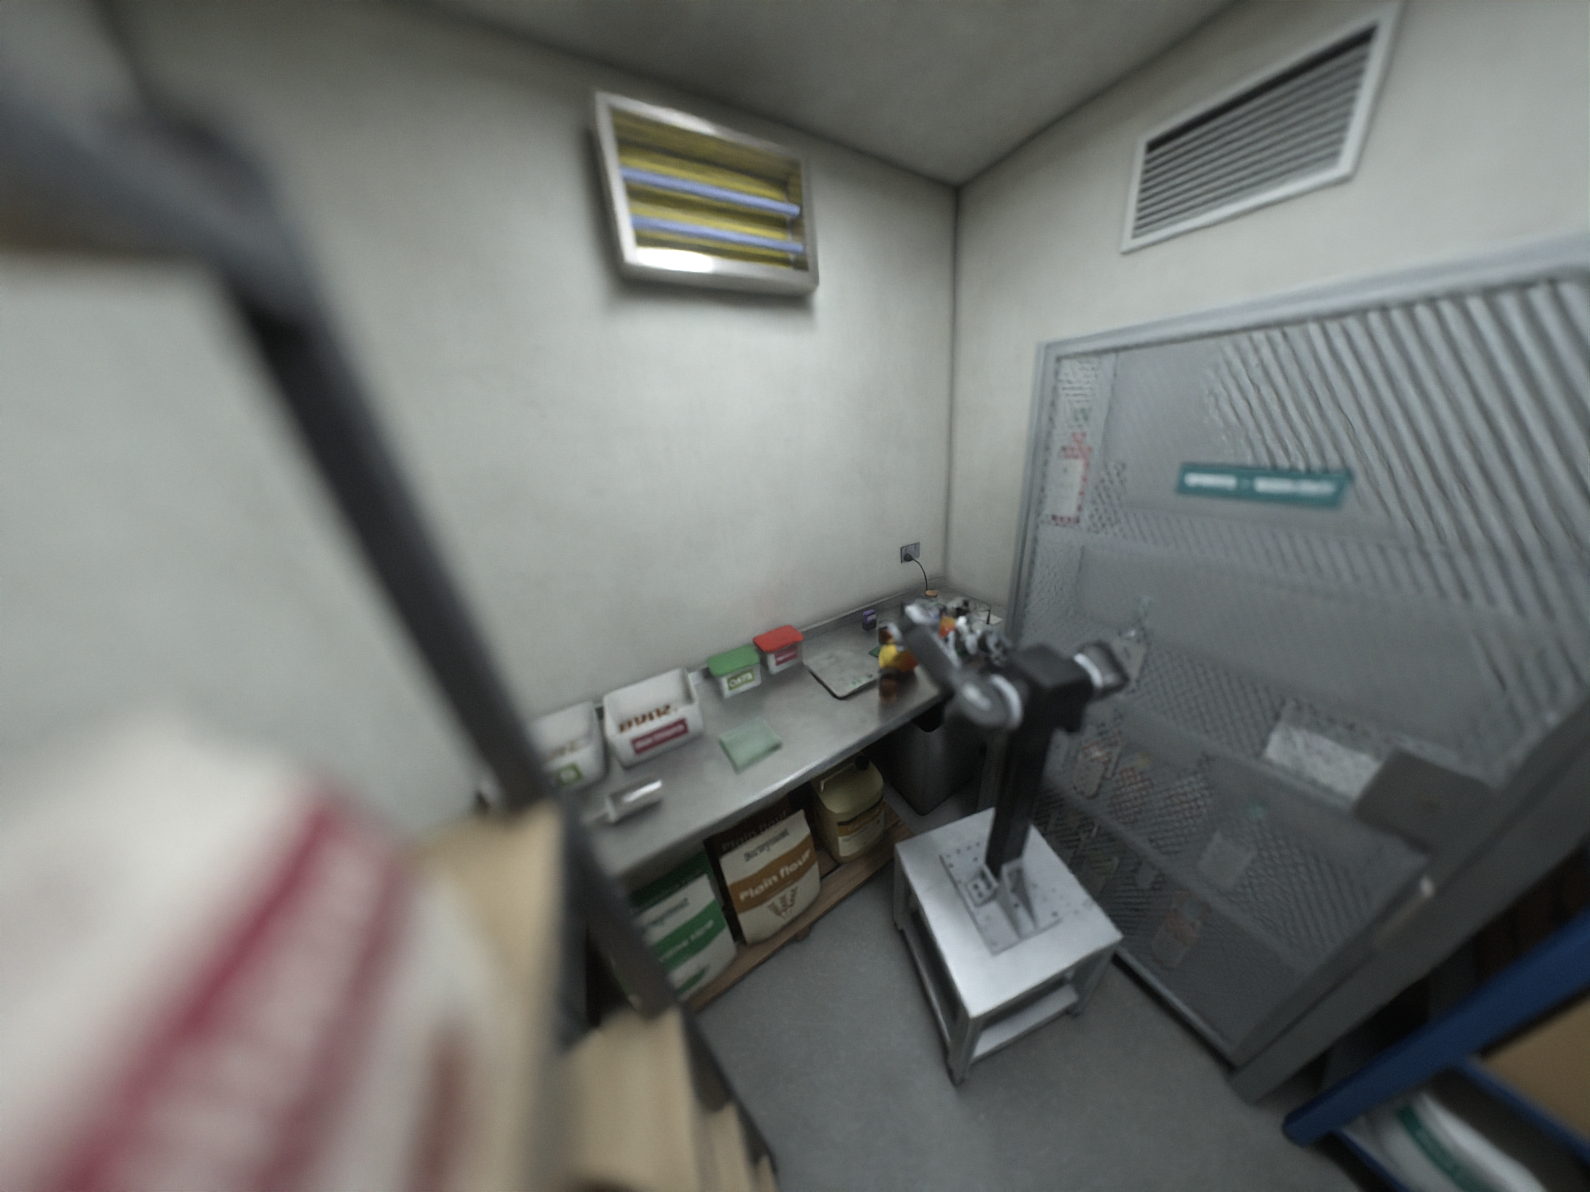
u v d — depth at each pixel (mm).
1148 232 902
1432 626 689
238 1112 75
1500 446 584
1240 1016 898
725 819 811
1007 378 1334
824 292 1145
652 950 420
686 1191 317
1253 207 742
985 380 1411
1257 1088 813
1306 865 868
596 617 1063
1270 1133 799
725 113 875
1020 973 810
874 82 841
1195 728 815
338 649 601
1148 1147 805
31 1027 63
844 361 1251
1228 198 769
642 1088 378
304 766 485
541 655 1011
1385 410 677
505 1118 144
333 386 169
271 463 564
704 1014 1091
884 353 1325
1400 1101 651
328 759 524
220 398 504
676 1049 405
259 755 433
